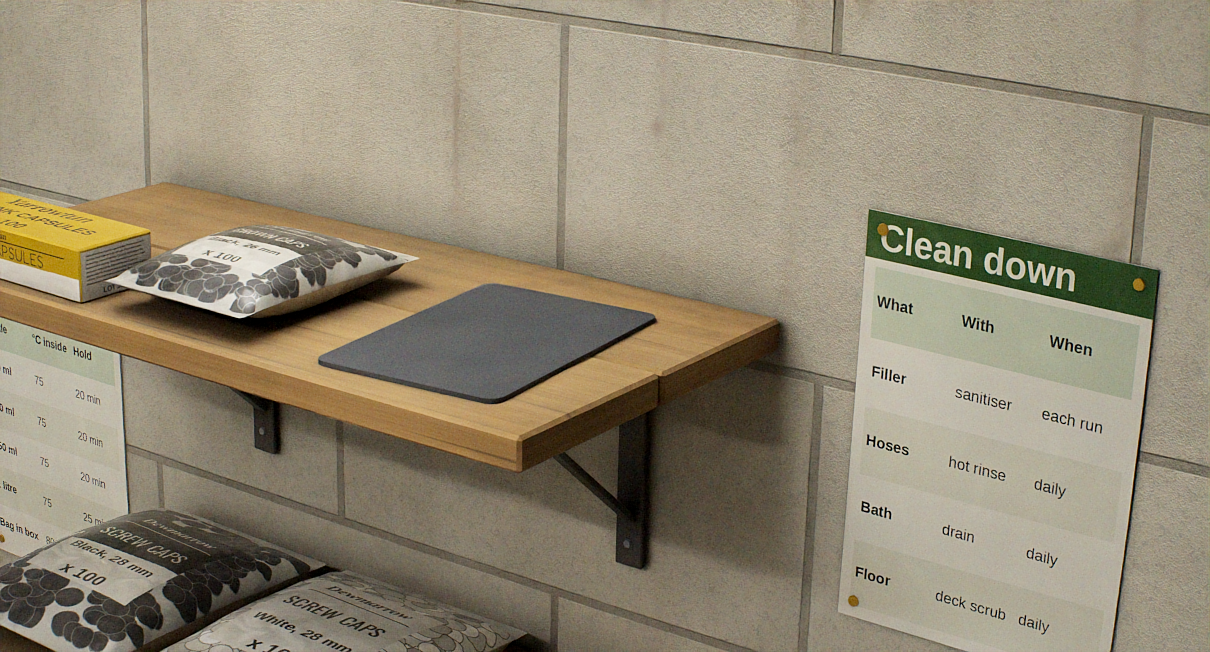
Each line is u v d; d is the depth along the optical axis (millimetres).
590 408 1309
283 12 1699
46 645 1603
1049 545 1409
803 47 1431
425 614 1637
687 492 1577
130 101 1830
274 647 1561
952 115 1379
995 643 1451
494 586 1713
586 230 1574
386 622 1604
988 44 1352
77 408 1968
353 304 1492
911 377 1441
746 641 1578
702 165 1501
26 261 1503
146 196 1767
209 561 1704
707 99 1486
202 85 1772
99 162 1872
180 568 1685
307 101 1706
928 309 1421
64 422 1984
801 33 1430
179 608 1647
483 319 1455
